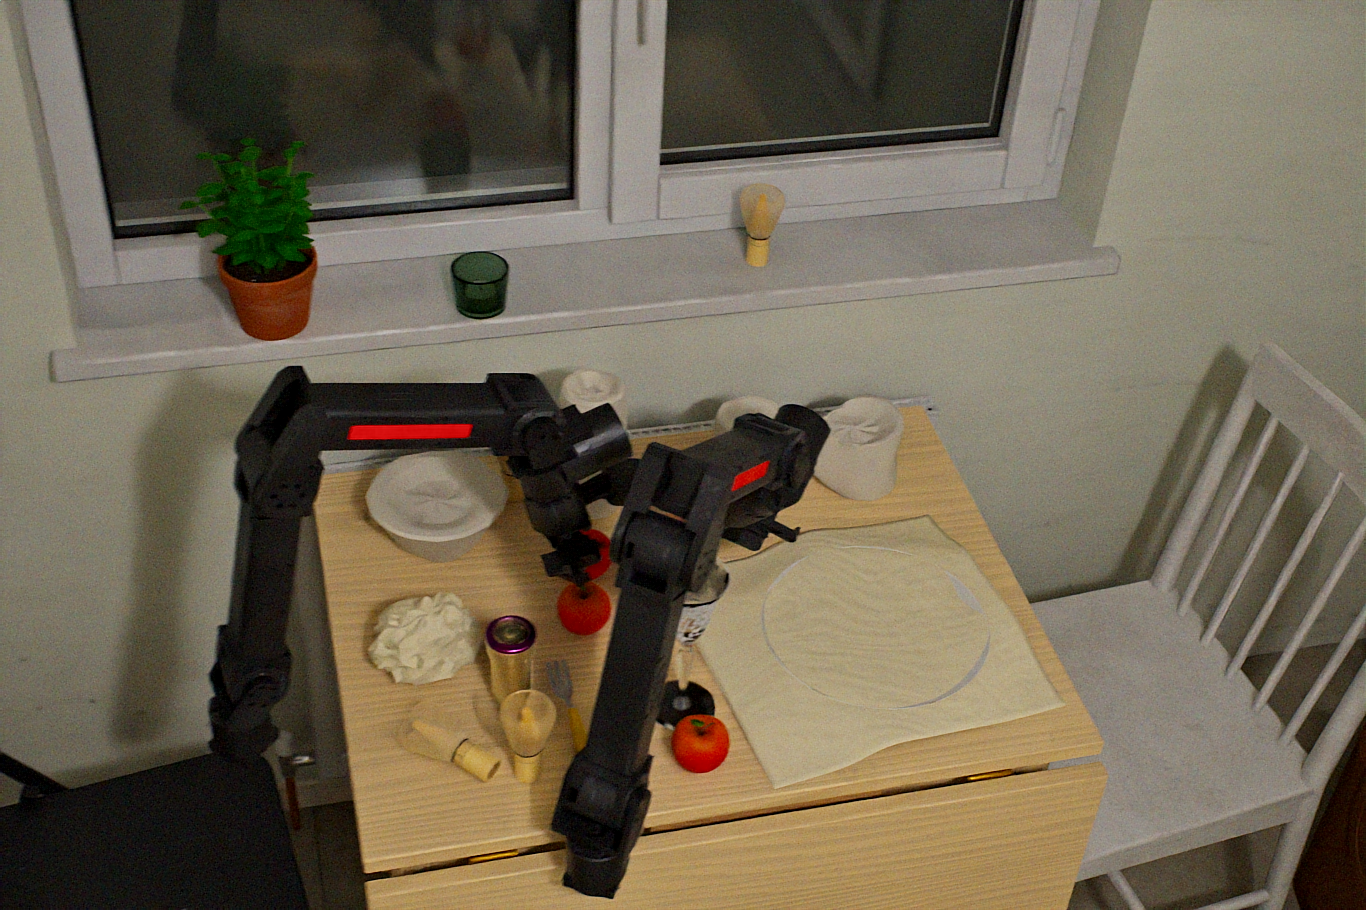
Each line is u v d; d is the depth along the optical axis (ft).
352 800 9.121
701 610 6.050
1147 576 9.531
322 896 8.676
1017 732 6.495
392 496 6.960
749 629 6.735
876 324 7.943
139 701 8.376
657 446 5.446
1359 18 7.481
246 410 7.437
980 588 6.960
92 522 7.627
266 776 7.330
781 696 6.500
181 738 8.602
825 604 6.852
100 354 7.020
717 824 6.222
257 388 7.378
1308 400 7.404
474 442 5.756
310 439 5.393
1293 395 7.478
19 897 6.834
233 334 7.160
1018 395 8.435
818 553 7.047
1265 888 8.144
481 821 6.075
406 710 6.430
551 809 6.128
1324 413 7.338
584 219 7.693
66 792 7.219
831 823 6.264
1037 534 9.105
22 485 7.416
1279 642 10.194
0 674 8.063
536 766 6.169
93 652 8.109
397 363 7.464
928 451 7.671
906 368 8.156
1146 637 8.183
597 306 7.426
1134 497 9.097
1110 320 8.262
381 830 6.026
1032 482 8.846
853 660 6.632
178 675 8.327
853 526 7.287
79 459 7.398
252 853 7.040
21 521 7.535
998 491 8.830
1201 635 8.211
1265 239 8.163
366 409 5.503
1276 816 7.654
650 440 7.634
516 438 5.804
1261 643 10.160
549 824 6.079
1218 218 8.014
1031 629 6.894
